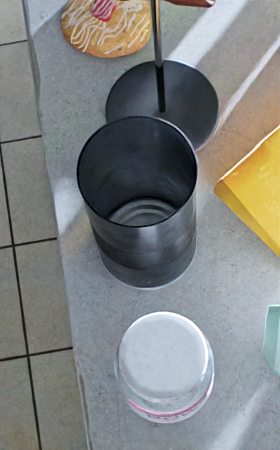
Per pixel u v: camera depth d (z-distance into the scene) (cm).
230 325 104.7
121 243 92.9
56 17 116.8
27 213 195.0
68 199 109.9
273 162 104.7
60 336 187.4
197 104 111.8
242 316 104.9
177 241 95.2
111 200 106.3
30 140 199.7
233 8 115.9
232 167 110.0
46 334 187.6
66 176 110.8
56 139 112.2
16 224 194.5
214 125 110.9
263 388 102.6
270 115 111.6
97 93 113.6
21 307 189.4
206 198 109.1
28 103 202.1
